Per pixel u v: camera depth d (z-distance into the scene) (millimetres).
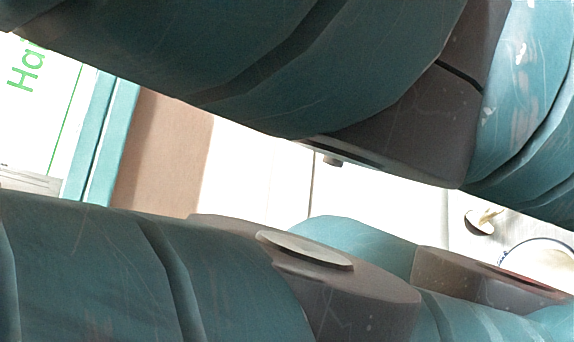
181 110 473
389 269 81
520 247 424
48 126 334
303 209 504
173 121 465
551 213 55
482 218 538
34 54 343
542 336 57
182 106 475
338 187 549
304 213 504
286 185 502
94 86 345
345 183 556
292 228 100
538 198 53
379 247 86
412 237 587
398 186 599
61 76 348
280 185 498
